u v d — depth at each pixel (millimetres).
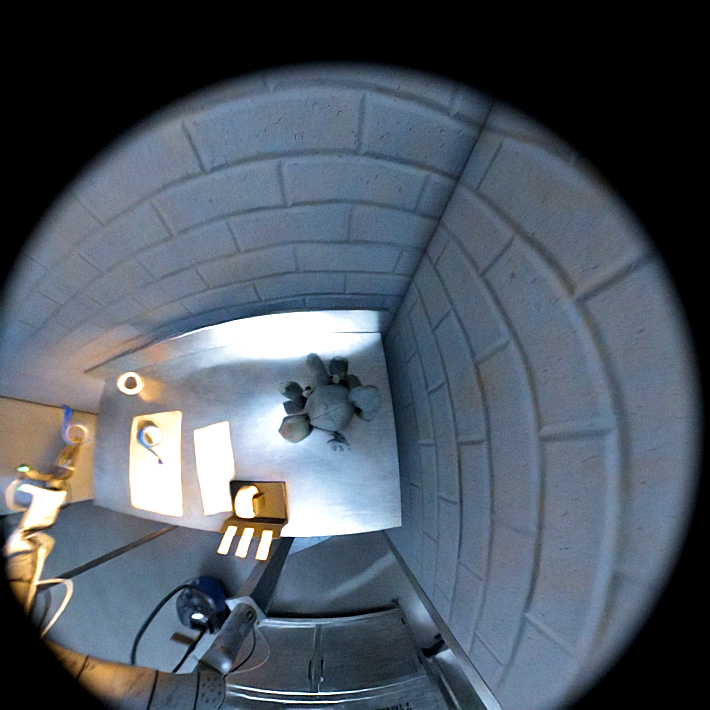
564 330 81
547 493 108
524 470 140
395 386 563
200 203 123
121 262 144
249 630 322
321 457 427
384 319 427
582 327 64
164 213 112
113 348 350
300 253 270
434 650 875
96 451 370
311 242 247
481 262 146
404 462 524
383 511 412
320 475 420
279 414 438
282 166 106
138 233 117
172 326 380
